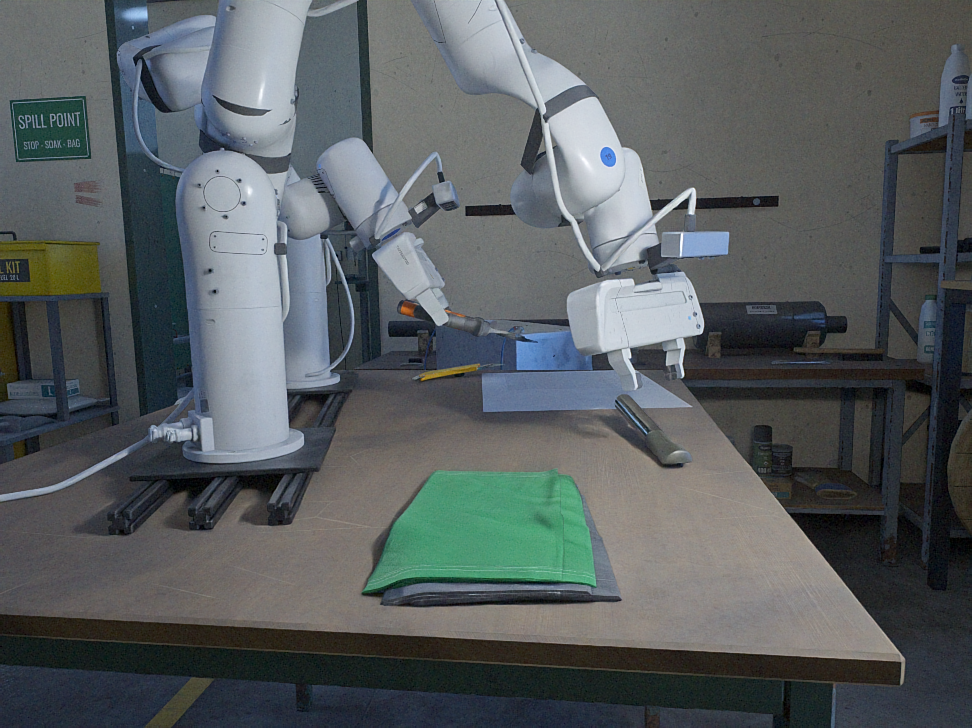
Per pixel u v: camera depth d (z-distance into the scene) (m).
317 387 1.181
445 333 2.080
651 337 0.798
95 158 3.072
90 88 3.033
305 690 1.626
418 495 0.641
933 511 2.159
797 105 2.661
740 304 2.576
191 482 0.752
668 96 2.719
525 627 0.437
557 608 0.460
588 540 0.542
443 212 2.896
